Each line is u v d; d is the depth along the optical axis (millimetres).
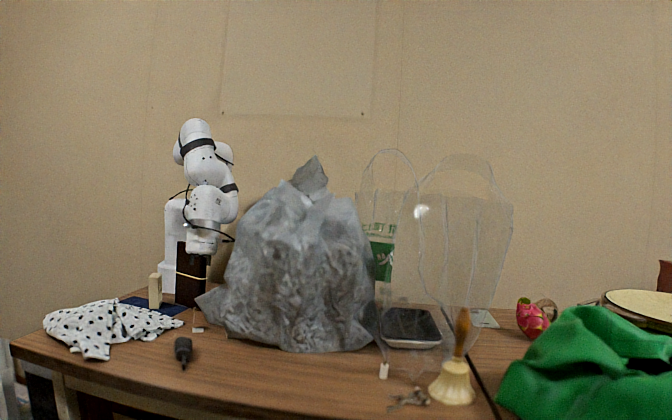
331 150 1160
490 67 1080
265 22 1155
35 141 1305
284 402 531
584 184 1068
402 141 1132
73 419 618
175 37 1198
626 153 1041
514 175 1096
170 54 1204
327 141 1160
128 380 541
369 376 632
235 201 858
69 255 1317
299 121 1166
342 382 606
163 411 574
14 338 1401
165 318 811
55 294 1342
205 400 525
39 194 1319
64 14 1251
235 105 1188
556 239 1092
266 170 1191
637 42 1005
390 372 651
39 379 1139
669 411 354
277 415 512
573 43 1037
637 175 1041
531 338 807
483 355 731
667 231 1038
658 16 985
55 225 1317
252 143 1190
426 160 1127
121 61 1230
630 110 1028
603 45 1024
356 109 1142
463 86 1095
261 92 1174
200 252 777
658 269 1051
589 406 423
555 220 1089
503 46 1069
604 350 435
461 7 1075
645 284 1060
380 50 1118
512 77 1073
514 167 1094
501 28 1065
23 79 1297
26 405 1219
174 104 1215
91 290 1314
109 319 668
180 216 1029
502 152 1096
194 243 778
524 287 1116
